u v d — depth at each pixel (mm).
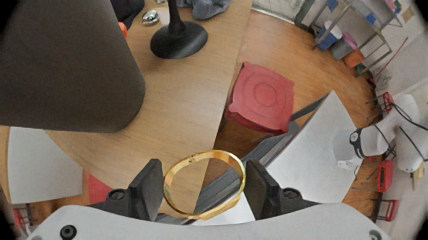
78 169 764
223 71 286
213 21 333
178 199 214
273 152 755
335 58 1393
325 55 1389
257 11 1486
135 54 287
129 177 215
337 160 415
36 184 289
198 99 265
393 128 181
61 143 210
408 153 96
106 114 159
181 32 269
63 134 216
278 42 1326
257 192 73
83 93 100
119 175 214
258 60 1216
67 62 65
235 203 88
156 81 270
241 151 984
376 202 866
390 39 642
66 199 693
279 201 53
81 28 64
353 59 1218
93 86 111
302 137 440
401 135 135
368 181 959
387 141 200
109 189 431
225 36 317
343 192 388
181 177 225
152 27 316
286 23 1476
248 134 1020
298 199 50
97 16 78
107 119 168
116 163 219
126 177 215
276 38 1343
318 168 413
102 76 120
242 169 97
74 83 82
